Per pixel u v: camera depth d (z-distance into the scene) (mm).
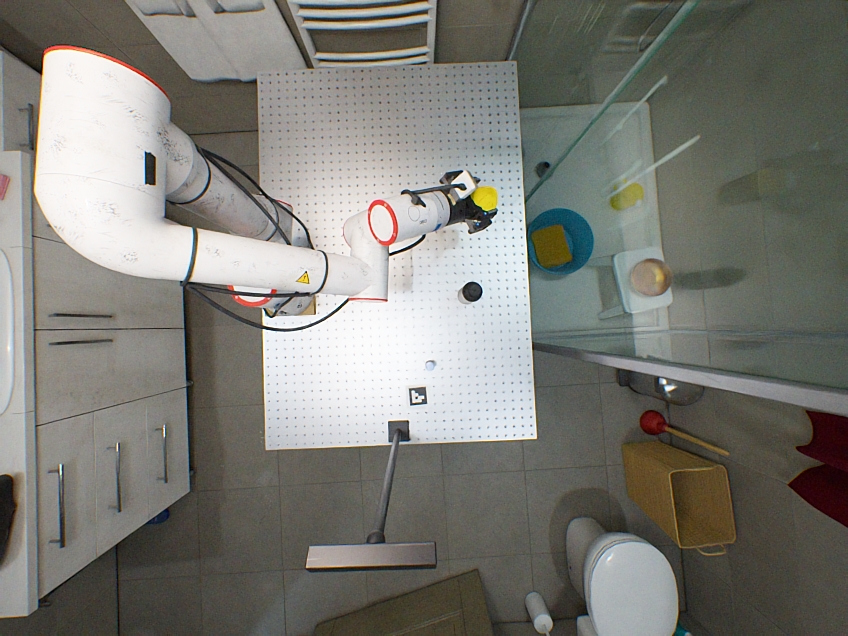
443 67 1033
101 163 371
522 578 1829
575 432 1860
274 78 1032
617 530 1840
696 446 1686
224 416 1861
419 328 1002
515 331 1002
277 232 782
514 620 1821
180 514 1841
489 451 1855
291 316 1003
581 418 1863
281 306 851
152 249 415
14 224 1033
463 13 1274
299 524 1839
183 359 1727
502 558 1833
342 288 614
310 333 1001
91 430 1230
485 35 1379
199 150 541
